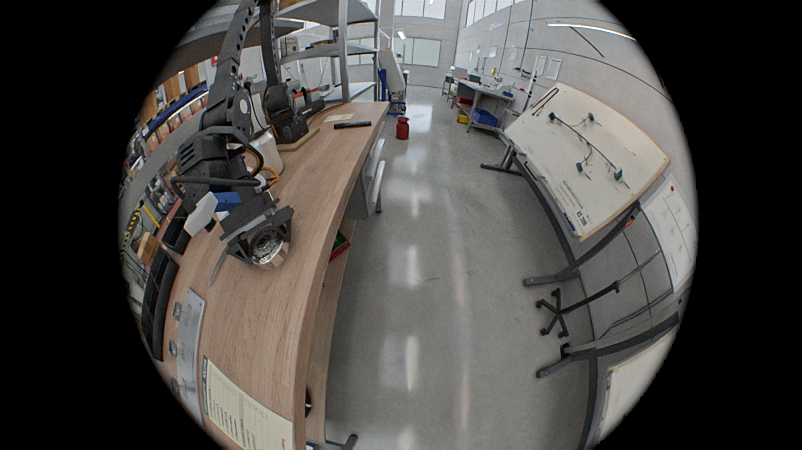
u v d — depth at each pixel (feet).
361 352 2.618
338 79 13.117
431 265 3.902
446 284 3.625
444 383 2.299
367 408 1.891
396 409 1.930
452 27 13.836
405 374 2.412
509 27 4.992
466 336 2.907
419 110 11.589
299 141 1.497
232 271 0.641
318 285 0.765
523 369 2.311
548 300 3.309
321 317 2.413
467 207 5.173
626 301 1.611
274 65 0.797
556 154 3.212
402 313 3.183
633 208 1.317
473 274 3.797
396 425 1.690
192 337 0.275
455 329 3.004
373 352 2.644
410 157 6.775
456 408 1.931
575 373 1.841
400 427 1.662
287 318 0.572
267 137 0.927
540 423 1.212
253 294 0.599
